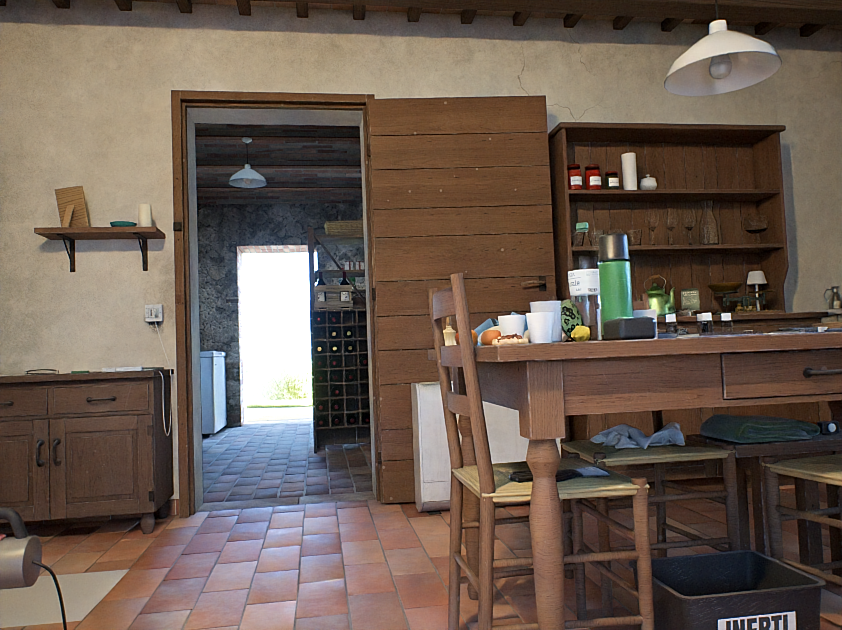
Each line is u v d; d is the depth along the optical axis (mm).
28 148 3314
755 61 1891
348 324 5337
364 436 5603
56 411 2909
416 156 3438
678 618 1484
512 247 3436
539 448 1359
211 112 3518
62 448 2887
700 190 3619
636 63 3845
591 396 1379
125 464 2925
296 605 2047
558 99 3758
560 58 3774
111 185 3364
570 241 3484
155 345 3353
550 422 1354
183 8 3422
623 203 3765
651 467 3271
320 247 7799
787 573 1618
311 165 6166
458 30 3692
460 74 3679
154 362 3347
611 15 3451
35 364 3262
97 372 2996
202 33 3478
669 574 1714
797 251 3932
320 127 5352
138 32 3428
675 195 3652
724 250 3717
